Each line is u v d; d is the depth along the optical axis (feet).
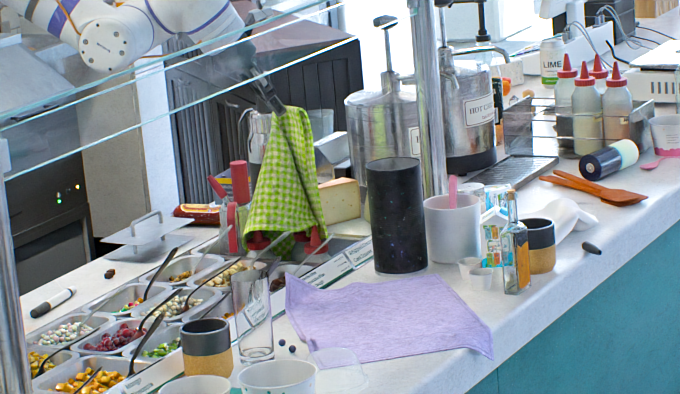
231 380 9.711
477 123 13.201
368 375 9.604
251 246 11.824
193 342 9.620
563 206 11.883
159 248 12.159
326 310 10.657
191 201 21.393
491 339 10.054
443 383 9.645
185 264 11.904
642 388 13.196
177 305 11.024
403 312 10.504
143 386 9.574
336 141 13.522
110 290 11.394
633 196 12.220
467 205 11.522
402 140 12.445
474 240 11.323
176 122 21.334
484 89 13.207
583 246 11.318
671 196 12.450
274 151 11.618
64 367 10.084
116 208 21.994
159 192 21.878
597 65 13.588
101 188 22.026
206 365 9.642
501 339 10.234
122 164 21.775
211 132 20.166
